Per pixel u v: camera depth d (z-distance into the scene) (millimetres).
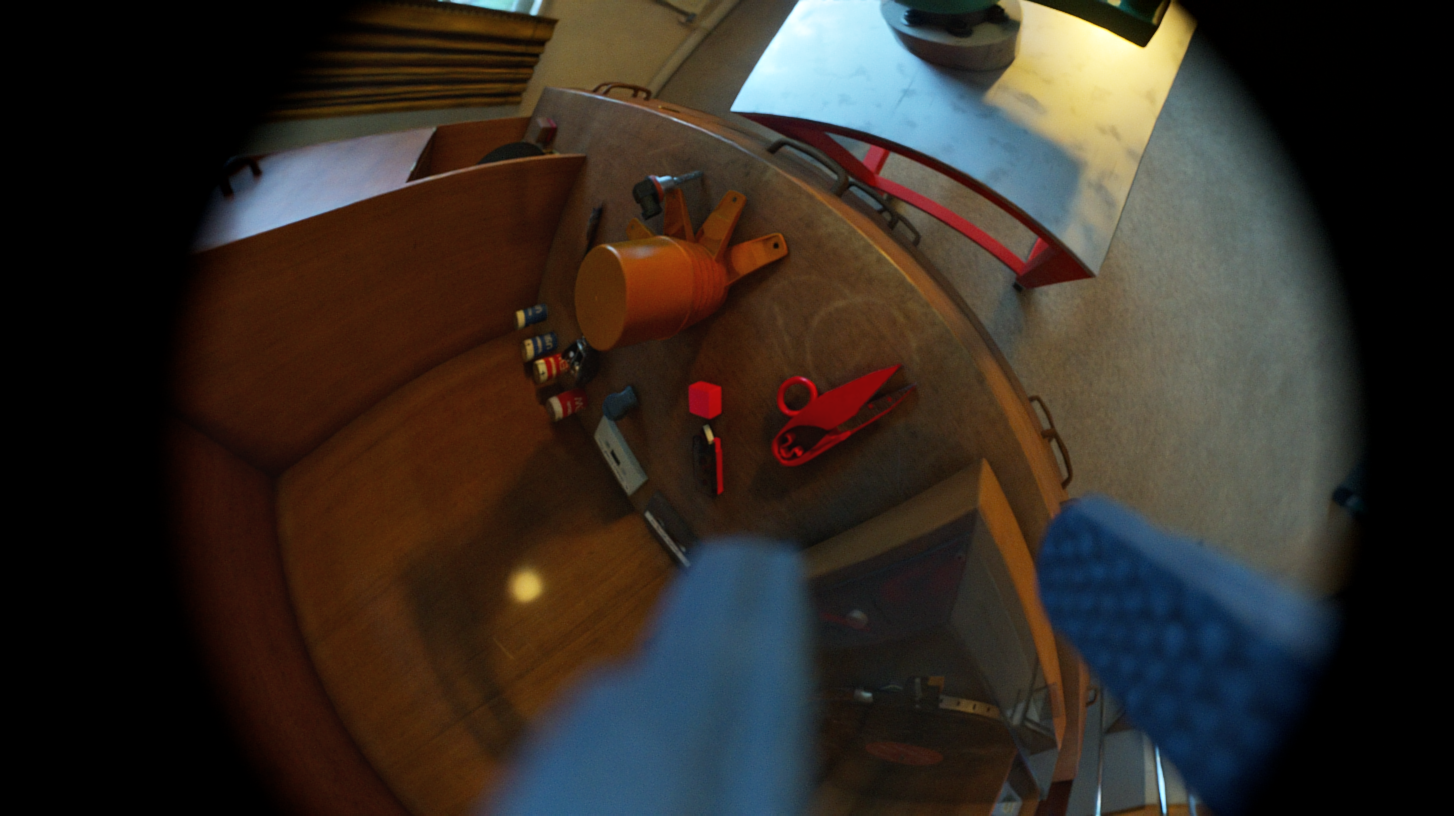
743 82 592
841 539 238
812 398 234
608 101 190
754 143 280
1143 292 270
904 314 181
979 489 141
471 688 196
